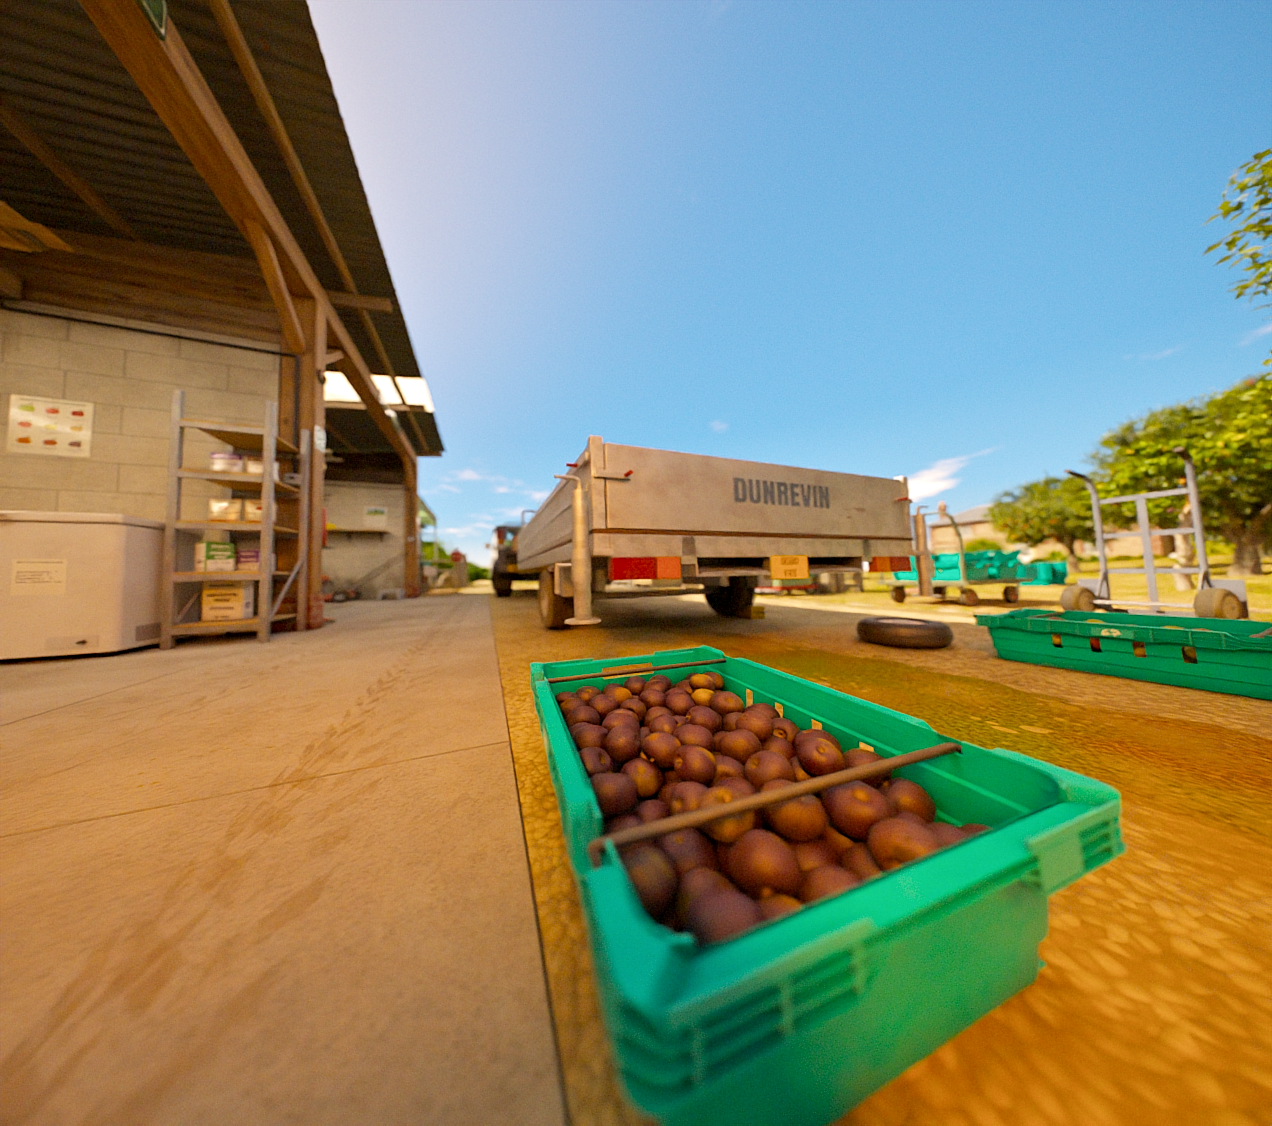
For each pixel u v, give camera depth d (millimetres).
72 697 1022
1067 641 1071
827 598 3889
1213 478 6025
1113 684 939
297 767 611
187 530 1947
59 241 1792
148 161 1847
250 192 1763
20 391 1915
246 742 710
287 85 1640
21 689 1114
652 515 1102
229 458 2018
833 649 1421
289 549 2289
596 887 193
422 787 544
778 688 576
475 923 329
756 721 471
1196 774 534
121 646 1587
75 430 1978
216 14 1379
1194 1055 232
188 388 2167
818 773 385
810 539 1344
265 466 1926
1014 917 257
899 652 1346
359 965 295
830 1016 165
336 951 307
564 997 270
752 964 162
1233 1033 242
